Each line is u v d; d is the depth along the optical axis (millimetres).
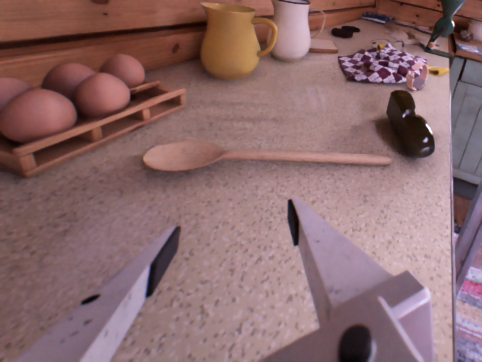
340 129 382
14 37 292
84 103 254
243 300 171
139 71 326
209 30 423
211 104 373
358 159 311
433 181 318
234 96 407
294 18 564
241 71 454
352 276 73
